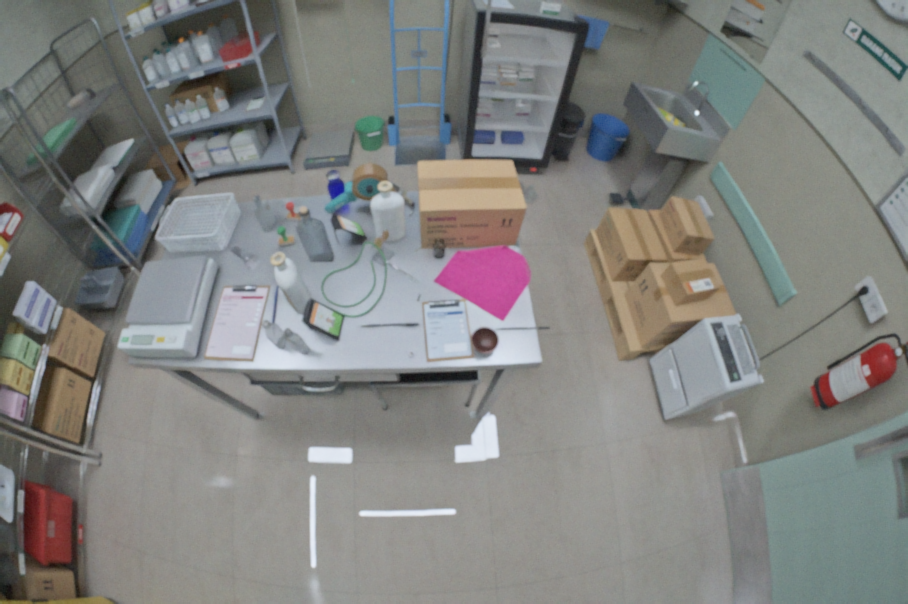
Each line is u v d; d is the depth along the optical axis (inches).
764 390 54.33
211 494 52.36
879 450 23.64
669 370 61.51
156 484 51.12
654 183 82.32
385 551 51.31
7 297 38.07
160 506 49.11
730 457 60.41
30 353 36.32
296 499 54.28
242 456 56.84
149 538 45.27
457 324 35.98
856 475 26.75
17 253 40.76
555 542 53.17
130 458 52.49
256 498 53.38
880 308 28.24
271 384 56.06
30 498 30.90
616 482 58.62
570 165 101.72
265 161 89.58
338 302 36.56
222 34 64.64
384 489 56.71
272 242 40.02
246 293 36.25
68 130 42.01
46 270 50.63
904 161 21.05
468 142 84.84
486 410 58.07
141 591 38.89
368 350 34.18
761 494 45.99
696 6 57.11
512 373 40.95
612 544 52.73
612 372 69.74
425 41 80.53
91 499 45.67
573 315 75.92
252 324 34.49
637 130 96.13
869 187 28.90
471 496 57.00
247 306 35.48
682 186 79.20
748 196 57.41
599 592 48.18
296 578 47.13
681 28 65.21
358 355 33.85
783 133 44.98
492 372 68.65
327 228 41.41
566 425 64.01
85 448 46.69
